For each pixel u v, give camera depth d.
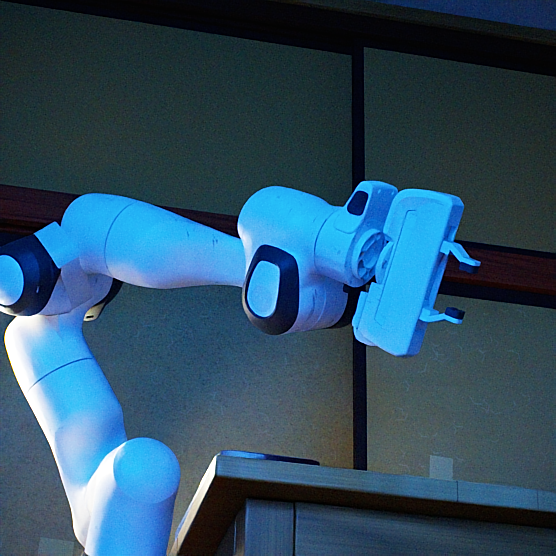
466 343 3.220
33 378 2.250
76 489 2.248
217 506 1.489
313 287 2.023
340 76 3.525
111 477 2.137
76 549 2.874
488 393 3.175
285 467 1.447
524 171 3.463
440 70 3.549
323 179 3.382
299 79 3.497
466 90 3.538
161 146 3.334
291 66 3.509
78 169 3.263
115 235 2.146
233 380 3.106
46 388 2.239
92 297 2.277
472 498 1.473
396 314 1.938
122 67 3.410
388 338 1.943
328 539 1.459
